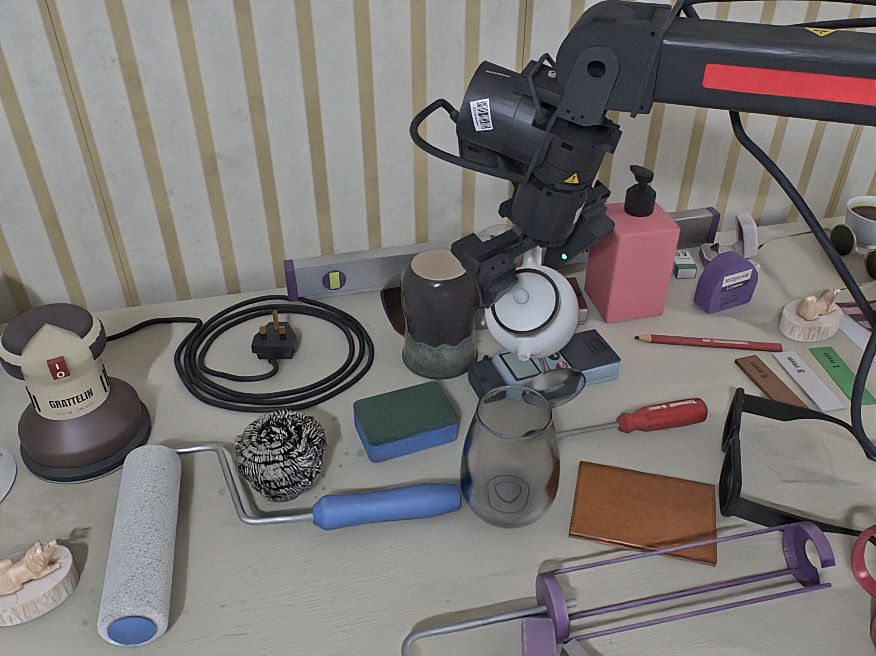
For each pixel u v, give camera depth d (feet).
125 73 2.848
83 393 2.443
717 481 2.517
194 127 3.020
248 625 2.110
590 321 3.199
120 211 3.149
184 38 2.824
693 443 2.651
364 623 2.115
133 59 2.826
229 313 3.242
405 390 2.706
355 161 3.256
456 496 2.359
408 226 3.498
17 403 2.807
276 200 3.277
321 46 2.951
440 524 2.380
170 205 3.183
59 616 2.132
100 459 2.513
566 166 1.979
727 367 2.968
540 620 1.994
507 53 3.134
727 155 3.670
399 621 2.120
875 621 2.070
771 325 3.178
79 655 2.042
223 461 2.456
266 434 2.436
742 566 2.260
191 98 2.953
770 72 1.701
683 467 2.564
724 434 2.650
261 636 2.085
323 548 2.309
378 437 2.526
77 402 2.443
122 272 3.308
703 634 2.090
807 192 3.913
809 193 3.920
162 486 2.303
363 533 2.353
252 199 3.250
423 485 2.369
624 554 2.293
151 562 2.086
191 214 3.227
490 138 1.997
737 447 2.384
